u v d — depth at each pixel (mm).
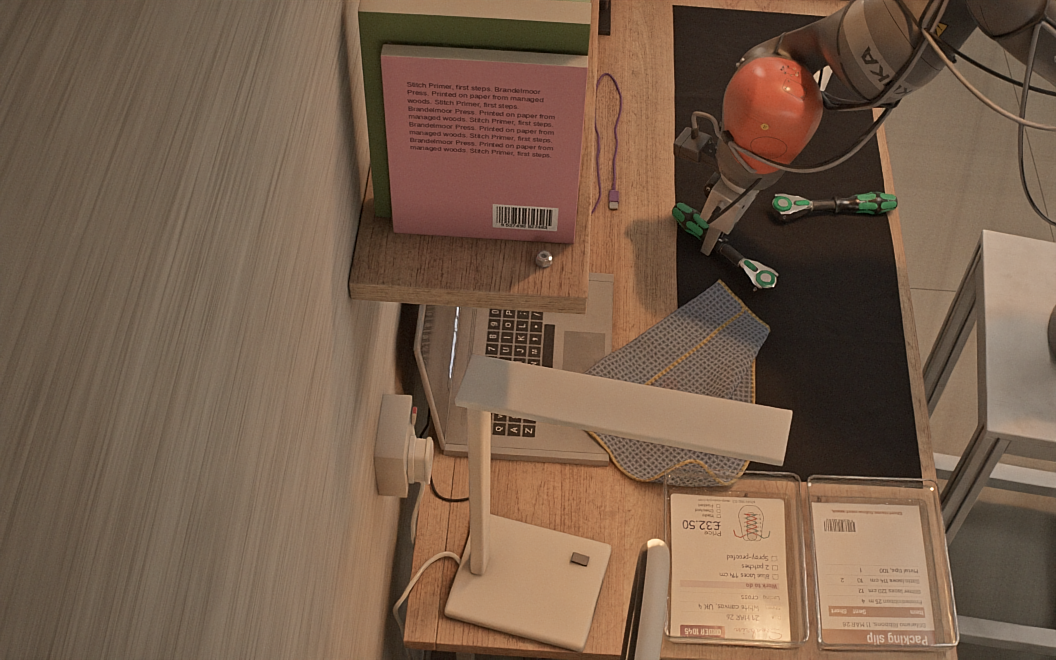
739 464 1776
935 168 3178
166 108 613
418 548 1689
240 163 769
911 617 1639
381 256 1231
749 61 1747
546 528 1713
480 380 1339
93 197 521
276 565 949
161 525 646
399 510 1792
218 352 746
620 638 1619
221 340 751
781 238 2032
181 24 625
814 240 2031
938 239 3034
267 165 843
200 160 680
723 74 2259
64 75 478
